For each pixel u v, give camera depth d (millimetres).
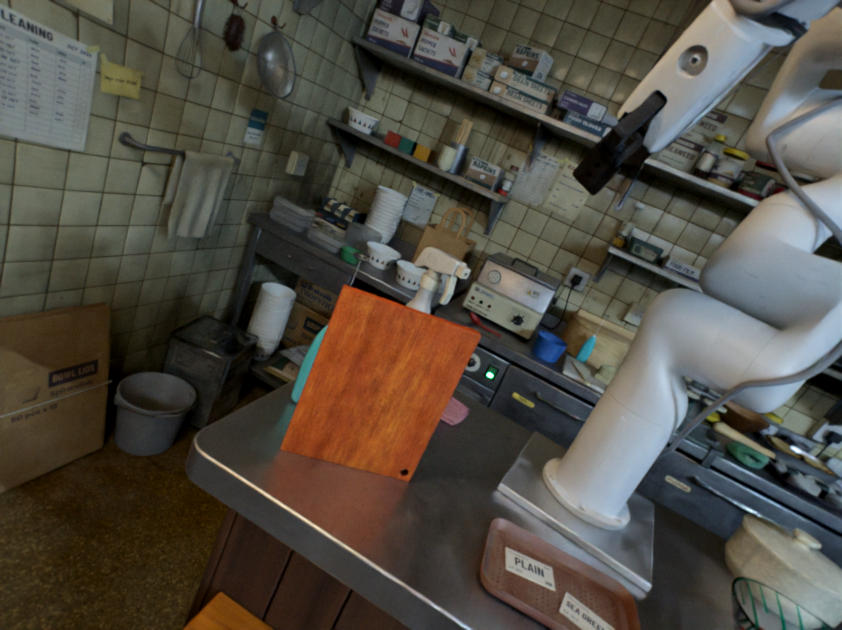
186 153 1478
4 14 1078
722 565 698
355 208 2363
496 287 1921
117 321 1647
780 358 519
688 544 710
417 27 1988
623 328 1983
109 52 1237
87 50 1193
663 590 594
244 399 2197
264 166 1930
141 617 1264
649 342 595
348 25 1984
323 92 2042
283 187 2106
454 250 2086
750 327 546
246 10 1519
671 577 623
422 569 473
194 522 1545
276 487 492
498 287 1918
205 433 521
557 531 612
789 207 613
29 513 1402
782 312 569
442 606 444
